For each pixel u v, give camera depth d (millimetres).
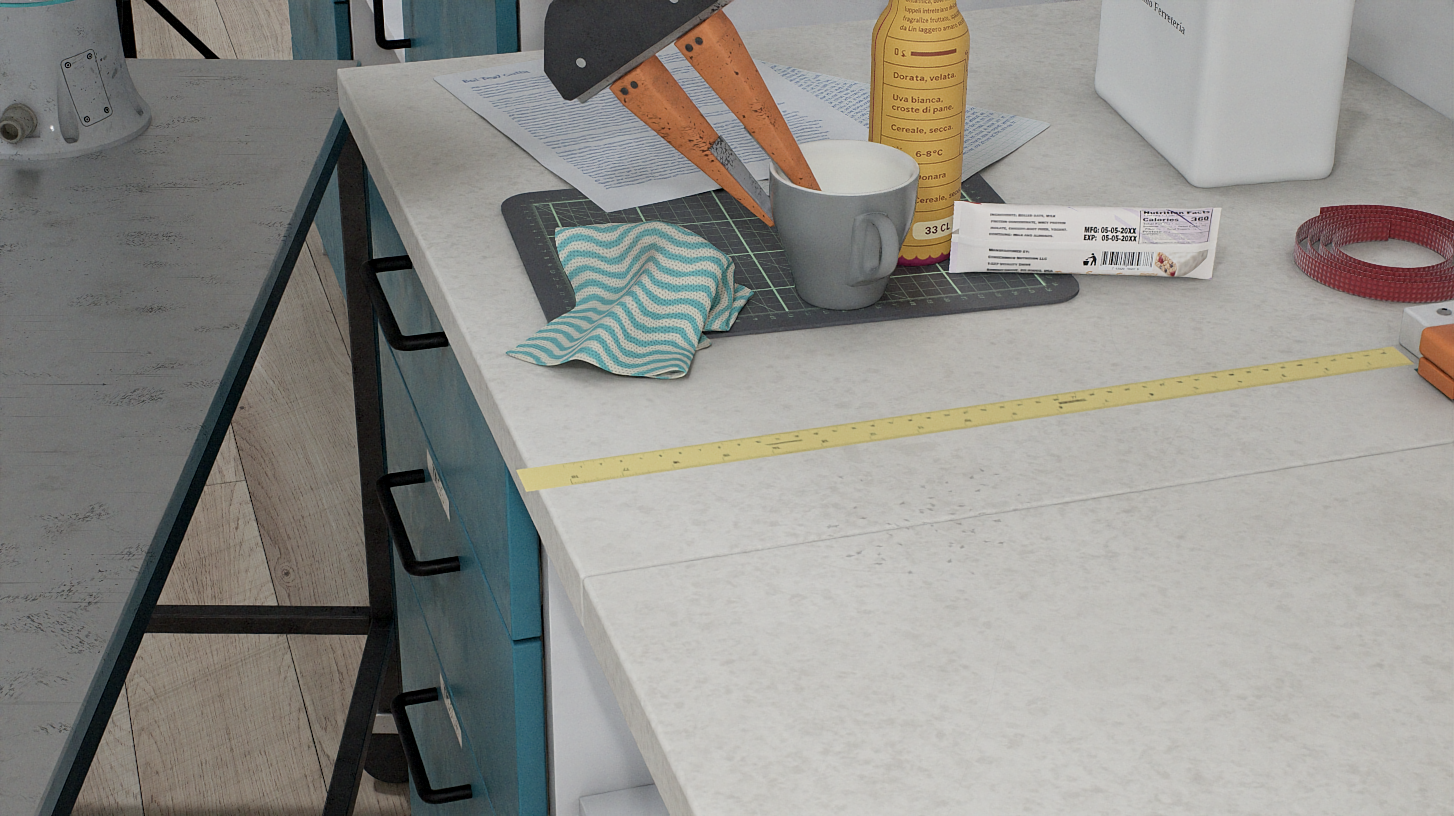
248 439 3034
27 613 1249
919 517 1084
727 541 1063
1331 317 1281
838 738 928
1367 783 905
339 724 2473
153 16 4575
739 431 1158
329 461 2983
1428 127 1543
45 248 1678
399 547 1502
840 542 1063
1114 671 972
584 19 1241
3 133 1805
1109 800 894
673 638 992
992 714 944
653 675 967
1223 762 916
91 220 1724
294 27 3345
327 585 2718
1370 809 891
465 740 1567
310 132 1888
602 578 1034
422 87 1597
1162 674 971
